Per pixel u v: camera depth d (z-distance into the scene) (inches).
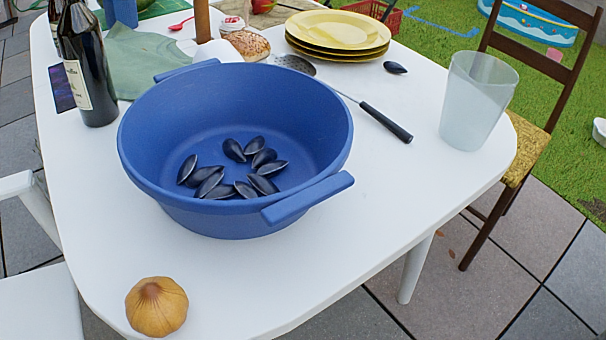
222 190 19.51
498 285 48.14
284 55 32.10
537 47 118.48
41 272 27.75
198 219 16.05
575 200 61.46
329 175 16.06
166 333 13.59
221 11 41.13
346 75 31.15
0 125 68.65
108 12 34.64
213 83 22.86
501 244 53.60
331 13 37.14
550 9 40.03
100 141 23.25
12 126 68.52
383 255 18.12
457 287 47.95
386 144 24.58
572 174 65.98
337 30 35.16
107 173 21.13
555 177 66.02
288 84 22.80
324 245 18.41
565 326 42.75
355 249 18.32
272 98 23.56
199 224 16.55
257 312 15.57
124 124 17.81
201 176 20.36
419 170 22.88
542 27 119.23
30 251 47.11
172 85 21.32
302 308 15.84
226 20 34.41
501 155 24.55
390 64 31.71
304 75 22.03
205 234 17.54
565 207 60.00
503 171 23.71
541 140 44.23
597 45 136.43
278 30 37.56
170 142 22.00
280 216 14.11
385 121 25.35
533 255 52.06
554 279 48.66
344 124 19.31
